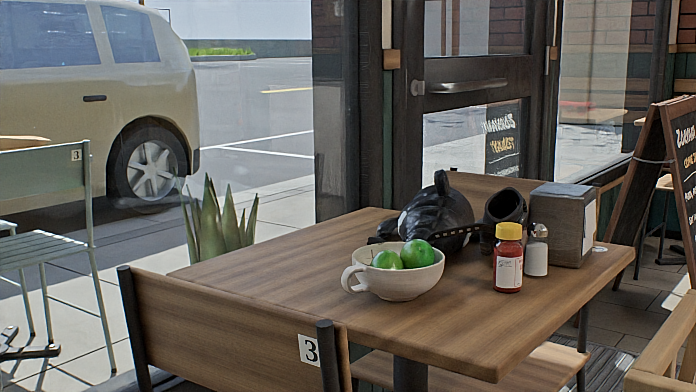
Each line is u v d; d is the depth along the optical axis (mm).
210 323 862
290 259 1215
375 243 1108
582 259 1155
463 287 1065
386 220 1355
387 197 1744
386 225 1336
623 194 2538
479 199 1592
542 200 1149
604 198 3292
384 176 1722
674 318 975
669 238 3987
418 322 932
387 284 967
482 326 916
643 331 2707
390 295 985
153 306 925
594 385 2283
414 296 1003
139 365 960
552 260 1160
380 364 1440
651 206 3977
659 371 842
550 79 2530
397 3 1666
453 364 835
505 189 1064
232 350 852
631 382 807
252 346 827
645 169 2713
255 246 1297
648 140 2561
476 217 1599
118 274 918
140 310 947
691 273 2446
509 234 1015
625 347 2566
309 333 761
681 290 3151
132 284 929
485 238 1120
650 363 839
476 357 825
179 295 883
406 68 1735
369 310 976
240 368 854
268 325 798
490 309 975
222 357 869
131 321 938
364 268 978
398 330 906
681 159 2526
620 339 2640
